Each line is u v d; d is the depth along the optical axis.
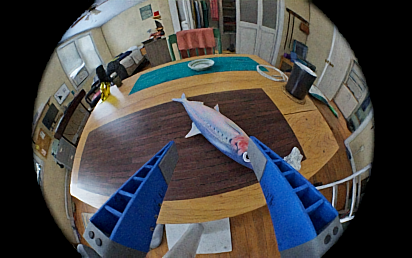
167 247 0.496
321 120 0.175
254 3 0.512
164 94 0.267
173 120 0.210
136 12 1.162
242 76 0.288
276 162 0.054
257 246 0.436
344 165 0.485
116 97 0.323
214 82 0.275
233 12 0.947
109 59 2.125
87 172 0.155
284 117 0.190
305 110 0.198
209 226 0.601
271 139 0.167
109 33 1.340
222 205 0.123
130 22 1.424
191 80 0.292
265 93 0.236
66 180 0.587
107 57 1.980
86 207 0.570
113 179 0.149
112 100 0.318
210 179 0.144
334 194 0.262
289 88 0.218
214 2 0.731
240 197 0.126
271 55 1.393
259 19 0.778
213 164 0.156
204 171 0.151
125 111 0.255
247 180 0.137
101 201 0.120
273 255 0.318
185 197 0.133
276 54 1.321
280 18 0.606
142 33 2.024
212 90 0.254
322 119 0.176
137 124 0.217
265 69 0.322
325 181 0.550
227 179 0.142
